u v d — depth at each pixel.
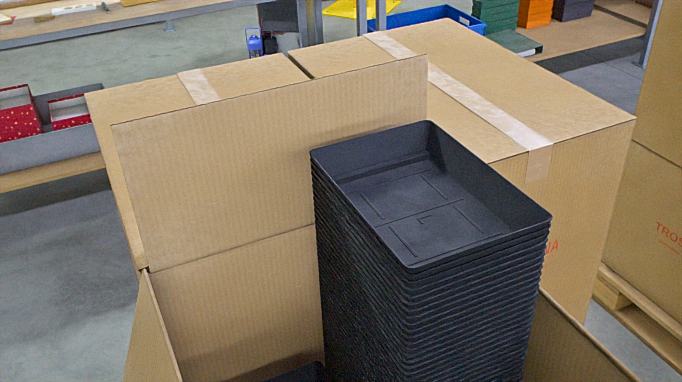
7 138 2.853
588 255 1.255
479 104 1.164
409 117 0.862
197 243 0.815
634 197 2.103
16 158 2.827
